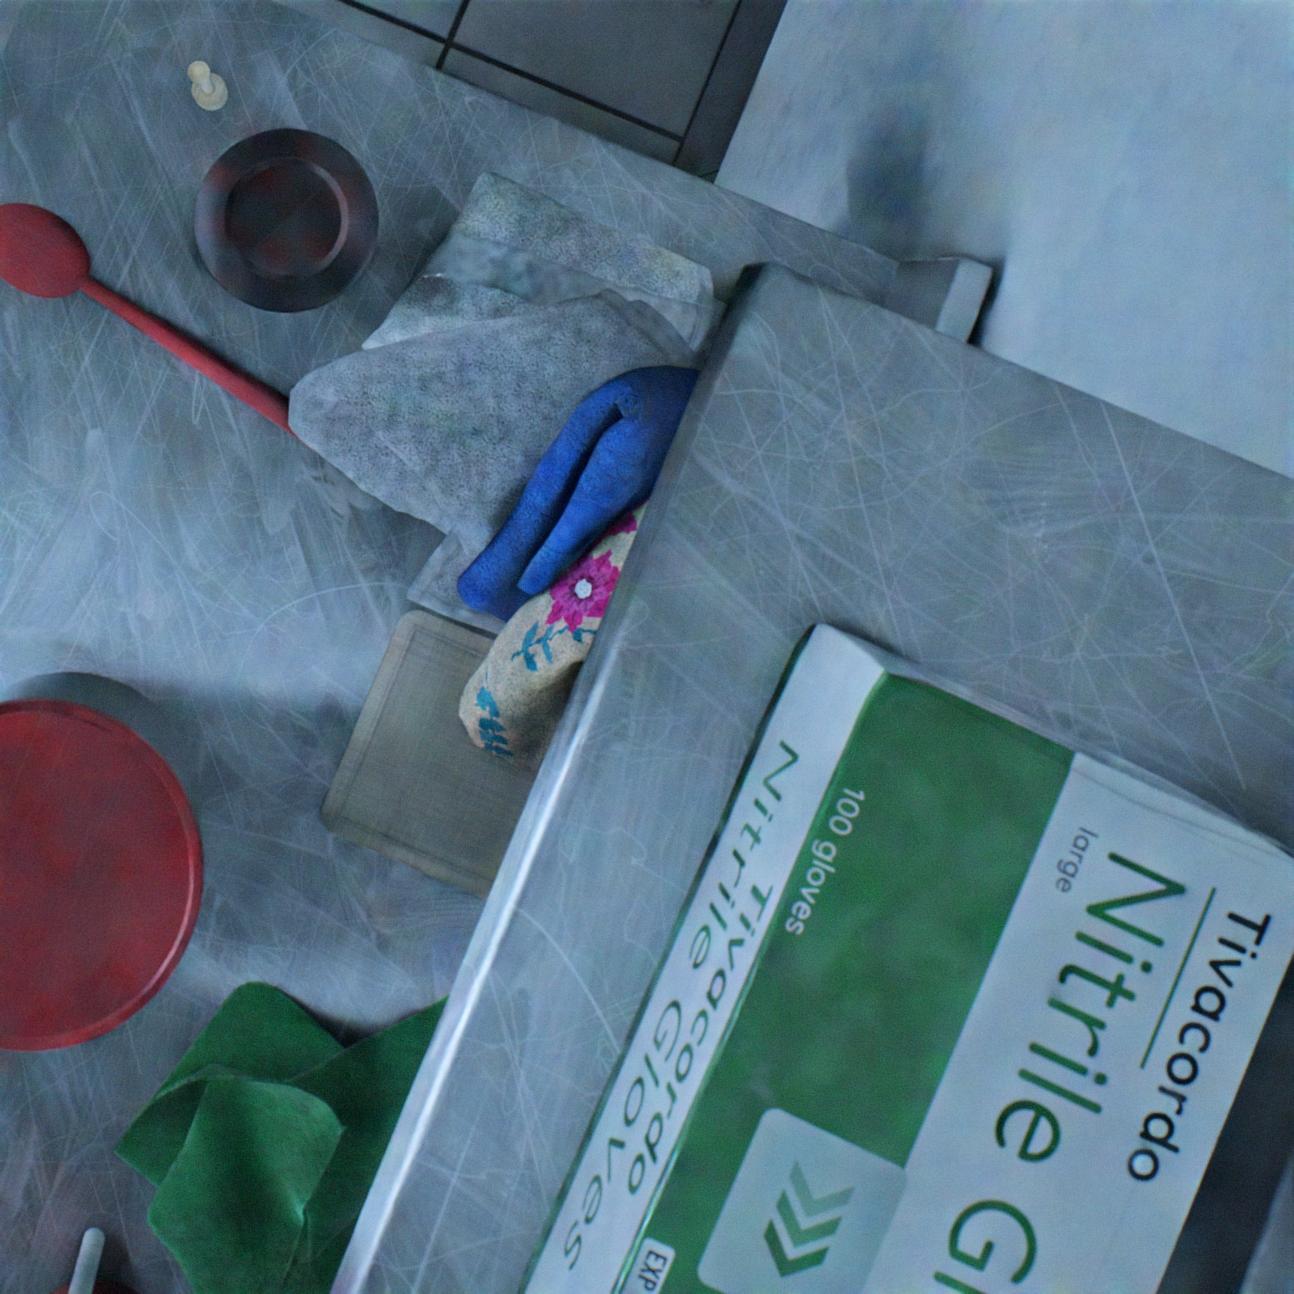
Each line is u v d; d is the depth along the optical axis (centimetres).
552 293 96.6
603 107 191.6
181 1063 96.1
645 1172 40.9
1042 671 47.2
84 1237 91.2
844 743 40.9
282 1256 94.1
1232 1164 44.7
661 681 47.1
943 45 118.4
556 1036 46.3
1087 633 47.3
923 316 92.3
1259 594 47.4
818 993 40.1
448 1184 46.0
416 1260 45.9
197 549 98.6
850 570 47.4
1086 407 47.8
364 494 98.9
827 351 47.9
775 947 40.2
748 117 174.8
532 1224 46.0
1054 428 47.7
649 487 94.2
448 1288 45.8
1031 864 40.4
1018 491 47.6
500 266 96.1
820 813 40.5
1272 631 47.3
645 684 47.1
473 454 92.9
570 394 93.5
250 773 97.6
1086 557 47.4
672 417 92.2
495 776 97.2
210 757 97.7
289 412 96.3
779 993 40.1
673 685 47.1
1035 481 47.6
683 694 47.1
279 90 100.8
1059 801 40.5
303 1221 94.5
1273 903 40.4
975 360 47.9
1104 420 47.8
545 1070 46.3
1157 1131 39.9
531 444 92.9
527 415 93.2
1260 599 47.4
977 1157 39.8
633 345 94.5
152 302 99.8
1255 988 40.2
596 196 100.4
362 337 99.6
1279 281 63.8
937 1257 39.7
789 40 170.7
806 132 147.4
